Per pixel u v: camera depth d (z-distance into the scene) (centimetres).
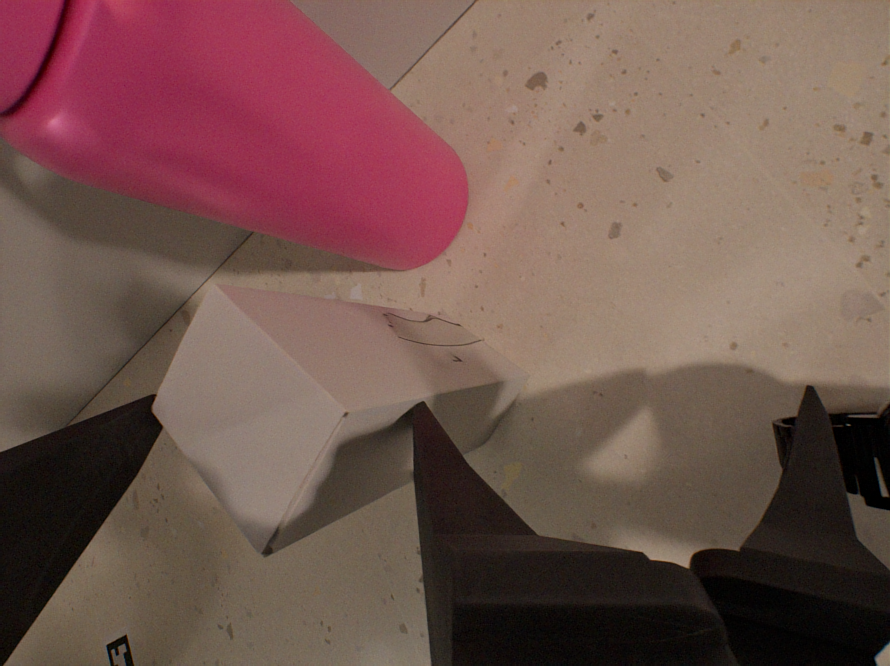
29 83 9.1
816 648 7.9
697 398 17.8
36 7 8.3
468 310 22.8
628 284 19.2
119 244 26.1
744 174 17.4
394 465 13.3
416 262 22.8
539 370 20.9
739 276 17.3
